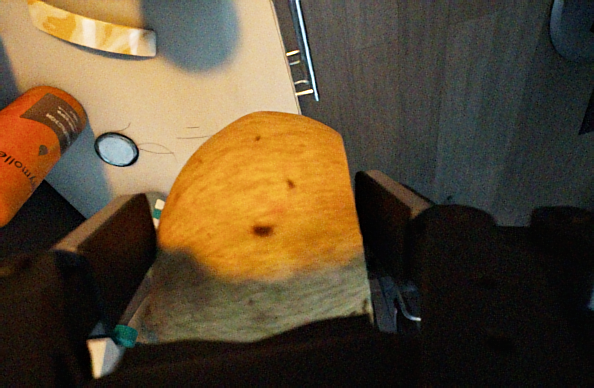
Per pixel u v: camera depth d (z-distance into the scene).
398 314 1.397
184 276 0.087
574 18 1.123
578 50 1.211
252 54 0.309
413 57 1.191
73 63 0.299
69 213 0.413
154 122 0.348
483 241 0.052
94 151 0.366
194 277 0.084
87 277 0.064
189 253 0.088
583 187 1.789
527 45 1.201
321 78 1.213
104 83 0.315
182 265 0.089
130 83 0.317
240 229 0.082
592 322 0.059
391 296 2.139
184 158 0.384
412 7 1.074
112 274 0.072
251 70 0.320
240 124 0.098
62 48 0.290
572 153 1.603
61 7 0.268
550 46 1.212
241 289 0.079
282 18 1.059
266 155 0.086
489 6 1.094
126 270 0.079
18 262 0.053
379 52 1.166
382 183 0.087
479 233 0.054
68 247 0.062
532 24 1.150
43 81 0.308
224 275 0.080
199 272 0.083
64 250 0.062
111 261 0.072
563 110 1.419
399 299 1.388
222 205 0.084
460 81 1.276
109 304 0.069
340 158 0.091
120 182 0.400
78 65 0.301
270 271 0.078
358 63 1.187
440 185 1.670
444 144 1.486
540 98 1.365
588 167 1.683
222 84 0.327
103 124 0.344
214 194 0.086
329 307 0.082
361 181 0.098
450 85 1.284
